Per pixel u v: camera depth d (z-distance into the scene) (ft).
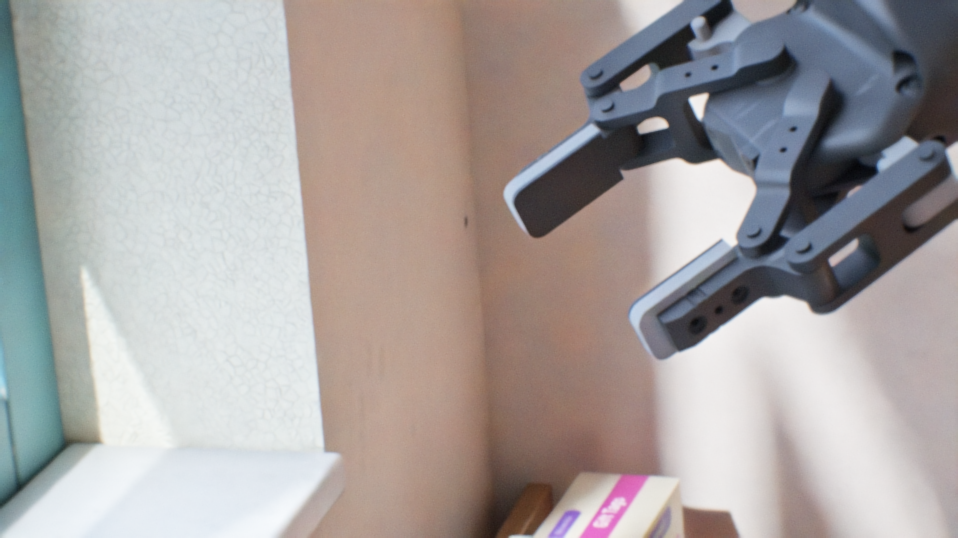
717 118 2.630
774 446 4.877
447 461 4.723
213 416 4.045
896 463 4.823
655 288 2.484
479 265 4.916
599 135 2.684
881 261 2.469
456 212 4.754
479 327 4.931
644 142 2.741
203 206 3.931
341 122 4.073
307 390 3.987
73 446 4.094
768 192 2.509
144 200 3.955
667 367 4.882
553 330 4.919
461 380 4.809
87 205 3.983
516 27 4.743
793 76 2.623
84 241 4.005
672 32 2.749
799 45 2.654
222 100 3.866
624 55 2.754
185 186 3.929
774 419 4.859
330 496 3.926
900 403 4.783
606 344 4.900
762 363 4.829
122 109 3.915
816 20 2.666
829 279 2.449
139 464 3.998
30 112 3.957
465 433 4.844
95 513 3.818
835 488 4.872
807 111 2.542
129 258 3.994
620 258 4.836
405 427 4.453
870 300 4.733
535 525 4.883
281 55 3.817
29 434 3.982
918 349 4.739
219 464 3.975
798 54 2.644
